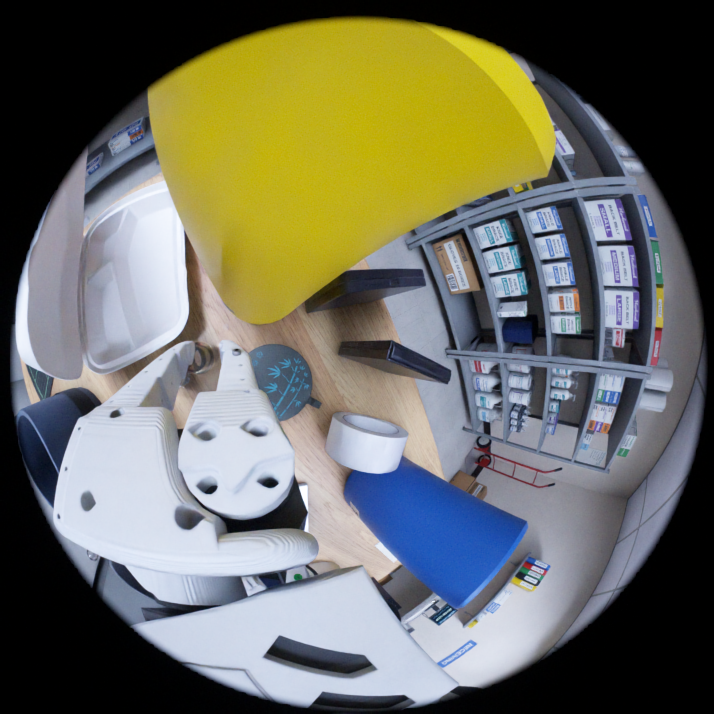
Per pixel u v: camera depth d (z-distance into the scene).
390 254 1.247
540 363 0.929
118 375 0.132
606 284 0.398
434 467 0.453
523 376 1.161
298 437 0.273
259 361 0.216
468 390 1.598
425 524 0.181
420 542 0.166
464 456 2.037
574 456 0.827
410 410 0.381
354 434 0.220
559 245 0.543
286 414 0.236
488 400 1.532
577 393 1.013
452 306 1.375
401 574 1.395
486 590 0.792
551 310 0.769
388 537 0.202
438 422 1.656
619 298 0.351
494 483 1.944
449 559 0.130
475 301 1.563
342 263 0.071
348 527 0.335
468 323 1.507
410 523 0.192
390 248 1.244
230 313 0.215
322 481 0.298
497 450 2.169
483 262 0.970
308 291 0.111
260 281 0.075
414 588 1.170
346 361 0.303
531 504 1.377
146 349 0.140
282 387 0.232
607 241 0.371
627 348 0.495
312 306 0.237
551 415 1.032
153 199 0.105
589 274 0.615
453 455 1.887
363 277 0.165
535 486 1.420
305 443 0.279
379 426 0.302
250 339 0.231
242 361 0.071
